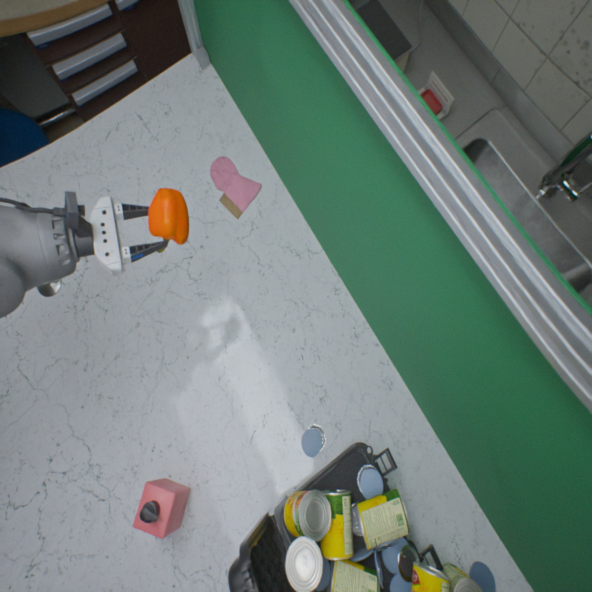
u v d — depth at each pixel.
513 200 1.210
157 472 0.964
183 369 1.034
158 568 0.908
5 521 0.943
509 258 0.424
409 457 0.974
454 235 0.543
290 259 1.122
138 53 1.745
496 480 0.789
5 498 0.955
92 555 0.917
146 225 1.151
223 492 0.951
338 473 0.883
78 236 0.667
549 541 0.722
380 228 0.736
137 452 0.977
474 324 0.600
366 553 0.792
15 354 1.046
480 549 0.920
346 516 0.799
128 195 1.178
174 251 1.128
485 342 0.596
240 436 0.987
